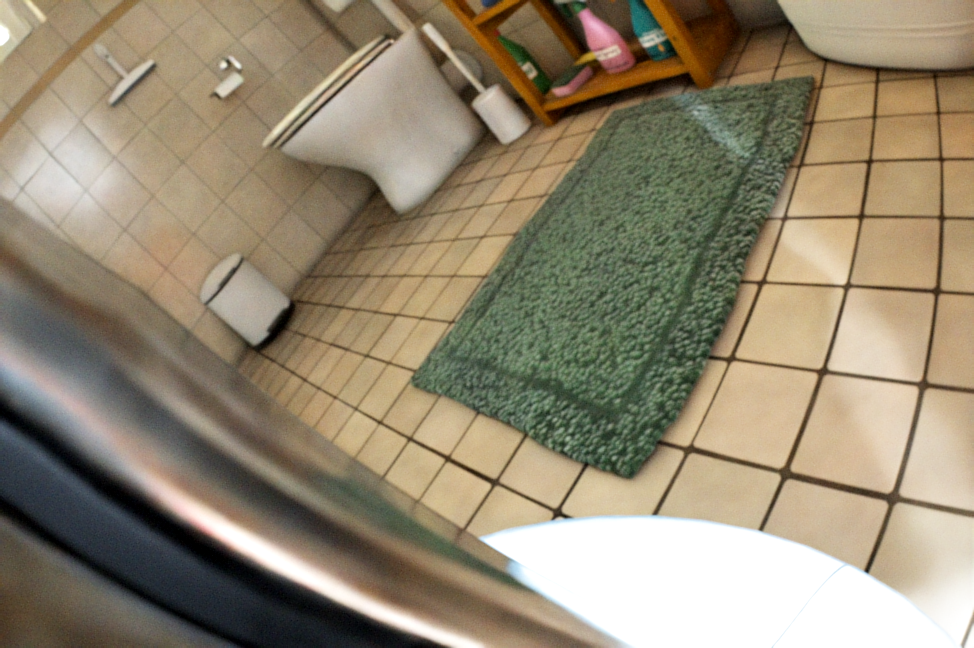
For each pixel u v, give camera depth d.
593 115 1.174
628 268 0.708
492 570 0.067
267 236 1.795
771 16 0.920
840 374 0.416
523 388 0.690
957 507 0.263
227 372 0.059
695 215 0.683
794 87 0.711
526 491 0.587
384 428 0.867
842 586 0.141
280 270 1.833
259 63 1.699
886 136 0.530
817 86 0.692
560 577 0.213
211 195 1.664
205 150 1.632
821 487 0.365
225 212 1.699
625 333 0.632
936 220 0.414
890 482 0.321
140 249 1.536
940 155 0.448
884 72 0.595
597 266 0.757
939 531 0.264
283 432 0.055
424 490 0.700
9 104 1.172
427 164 1.521
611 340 0.640
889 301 0.416
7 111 1.172
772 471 0.409
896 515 0.300
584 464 0.561
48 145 1.292
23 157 1.241
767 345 0.496
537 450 0.619
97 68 1.352
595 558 0.212
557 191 0.994
